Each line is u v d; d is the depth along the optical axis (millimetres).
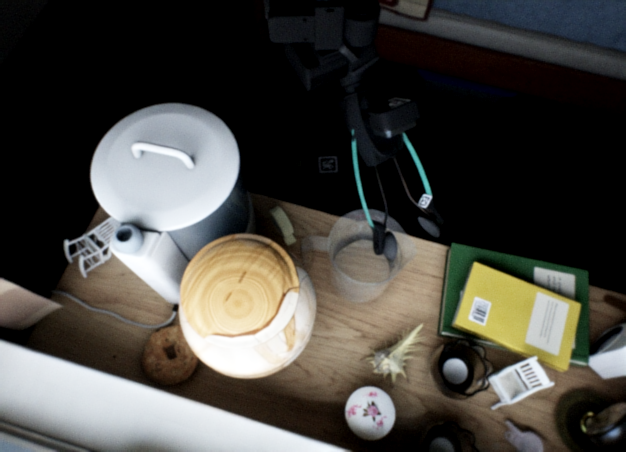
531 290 761
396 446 717
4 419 579
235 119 1810
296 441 579
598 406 736
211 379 747
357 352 770
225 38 1970
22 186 1670
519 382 721
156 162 607
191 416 587
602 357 720
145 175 600
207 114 645
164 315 785
